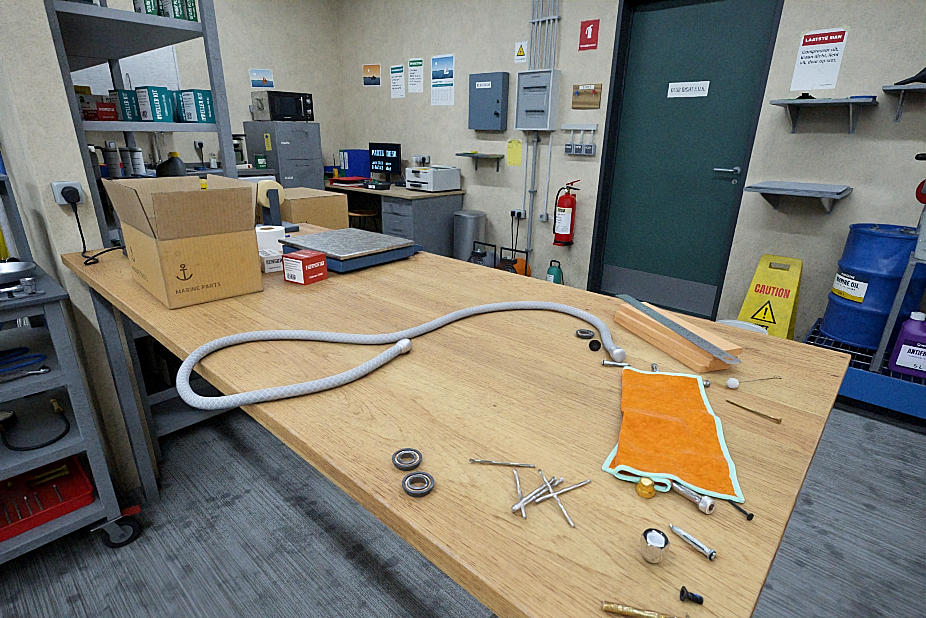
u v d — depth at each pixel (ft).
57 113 4.561
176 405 6.974
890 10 8.044
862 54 8.400
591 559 1.427
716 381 2.477
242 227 3.496
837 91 8.738
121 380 5.136
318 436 1.977
